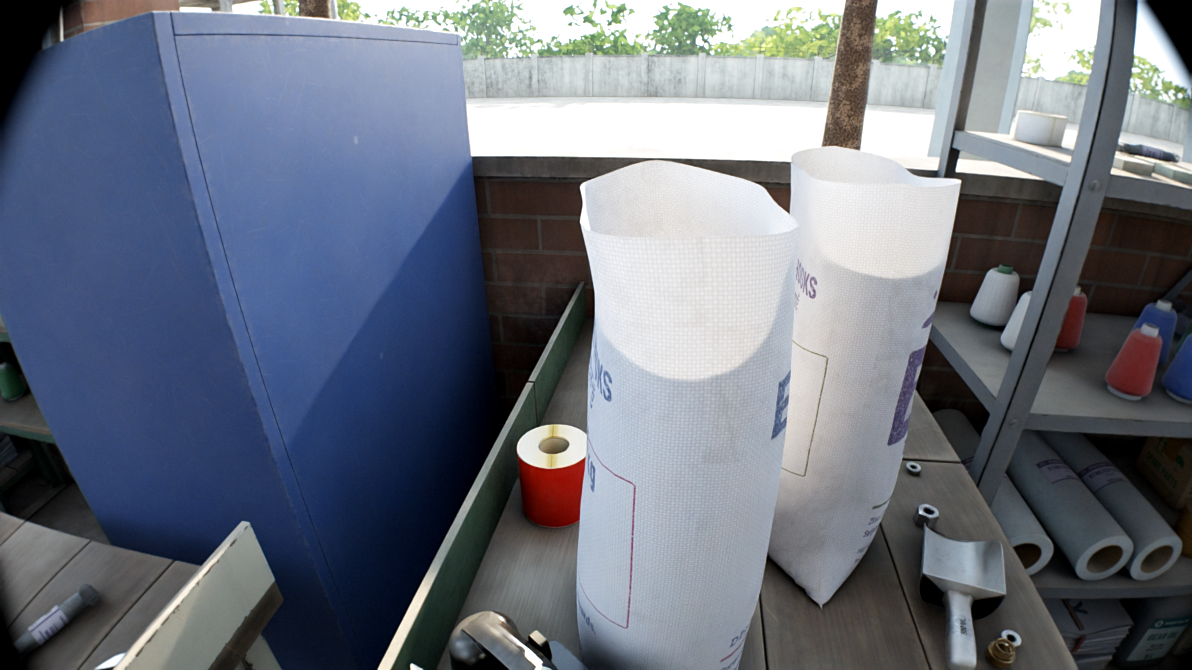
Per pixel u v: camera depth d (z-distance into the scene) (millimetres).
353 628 875
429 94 1022
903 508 799
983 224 1193
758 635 621
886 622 629
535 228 1346
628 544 407
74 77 474
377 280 898
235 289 596
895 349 526
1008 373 853
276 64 618
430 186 1061
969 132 1067
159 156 506
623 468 378
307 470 746
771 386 337
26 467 1994
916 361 548
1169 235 1124
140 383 654
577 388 1107
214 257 561
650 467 362
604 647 488
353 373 847
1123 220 1132
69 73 472
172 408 665
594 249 318
